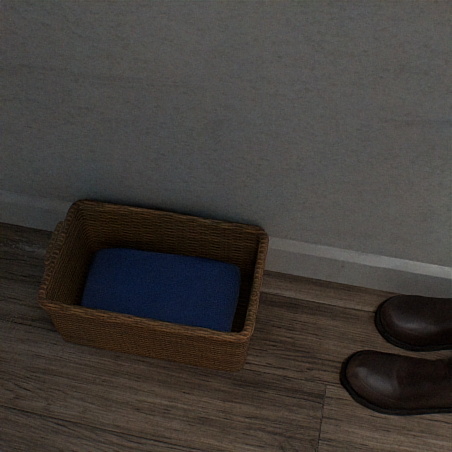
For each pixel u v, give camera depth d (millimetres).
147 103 1016
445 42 810
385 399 1125
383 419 1147
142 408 1162
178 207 1227
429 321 1185
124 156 1136
